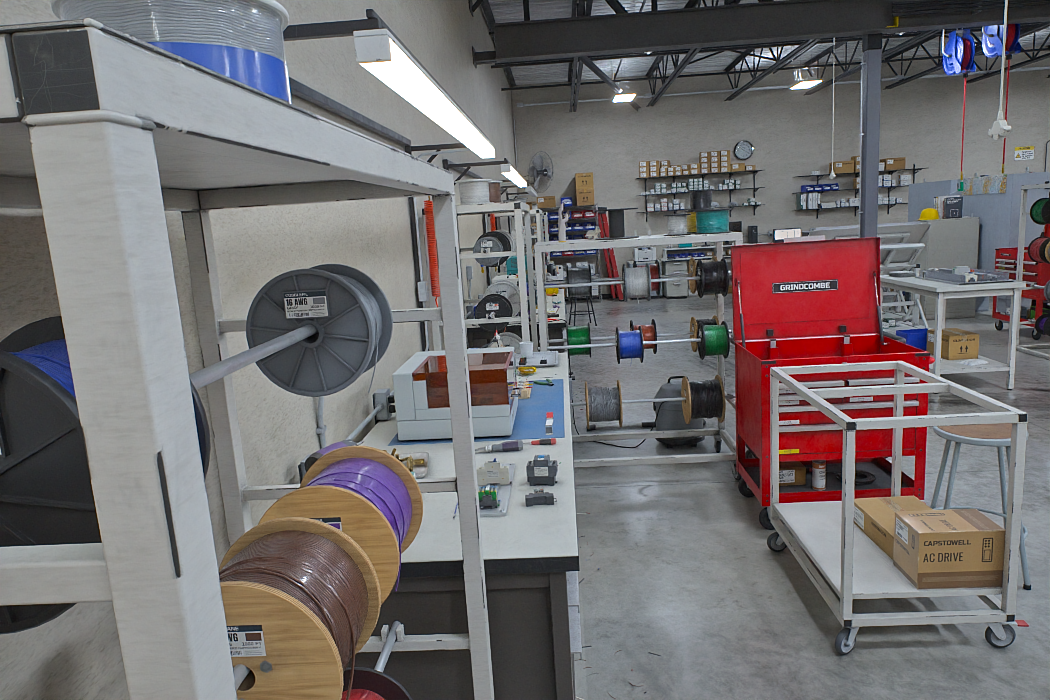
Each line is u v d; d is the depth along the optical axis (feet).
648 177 44.016
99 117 1.085
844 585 8.301
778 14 22.991
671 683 8.240
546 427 8.414
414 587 5.470
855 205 43.825
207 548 1.319
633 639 9.138
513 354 9.063
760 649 8.766
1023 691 7.743
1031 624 8.922
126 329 1.147
